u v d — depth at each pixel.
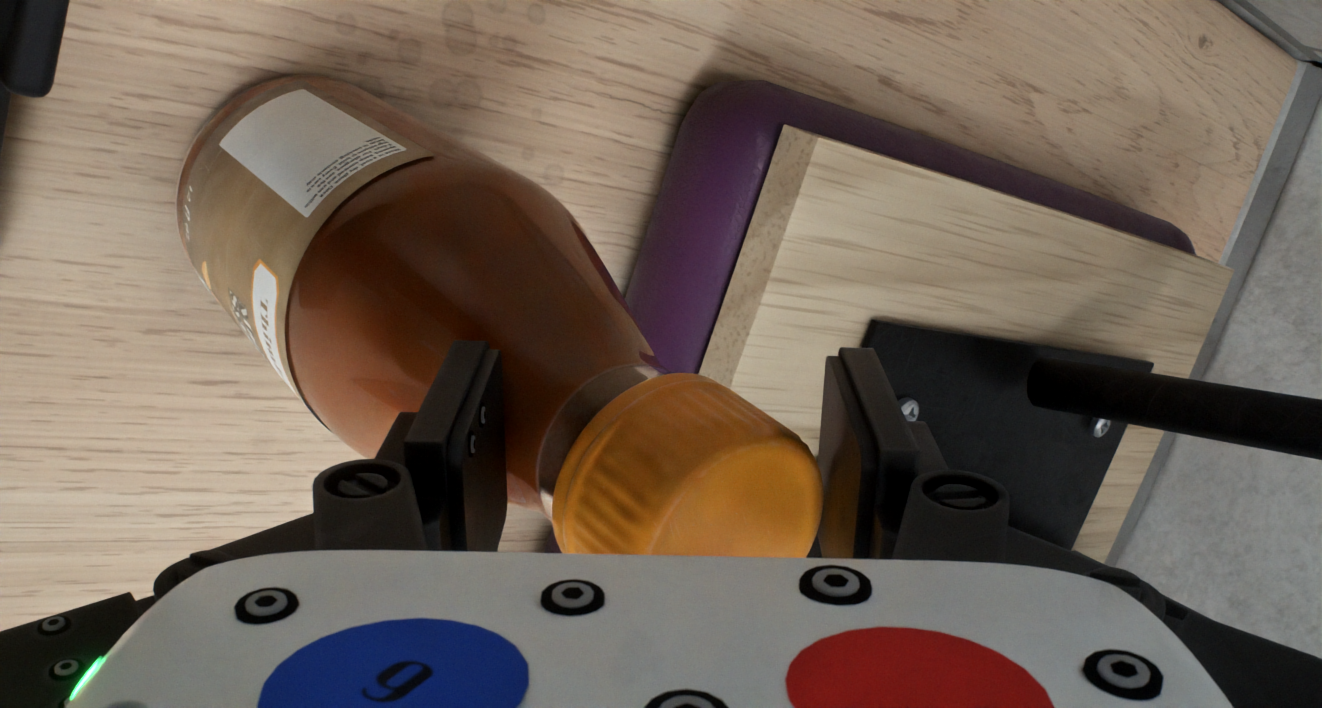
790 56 0.385
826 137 0.341
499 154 0.335
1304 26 0.536
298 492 0.340
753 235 0.340
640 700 0.084
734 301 0.345
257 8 0.277
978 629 0.097
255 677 0.088
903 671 0.089
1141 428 0.524
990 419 0.431
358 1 0.291
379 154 0.226
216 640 0.094
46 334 0.277
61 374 0.284
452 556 0.110
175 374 0.303
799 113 0.345
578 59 0.337
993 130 0.466
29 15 0.124
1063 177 0.509
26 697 0.109
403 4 0.299
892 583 0.105
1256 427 0.358
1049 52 0.468
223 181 0.253
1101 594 0.105
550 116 0.340
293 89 0.270
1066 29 0.468
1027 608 0.101
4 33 0.126
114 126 0.268
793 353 0.354
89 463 0.297
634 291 0.367
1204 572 0.656
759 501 0.169
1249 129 0.600
